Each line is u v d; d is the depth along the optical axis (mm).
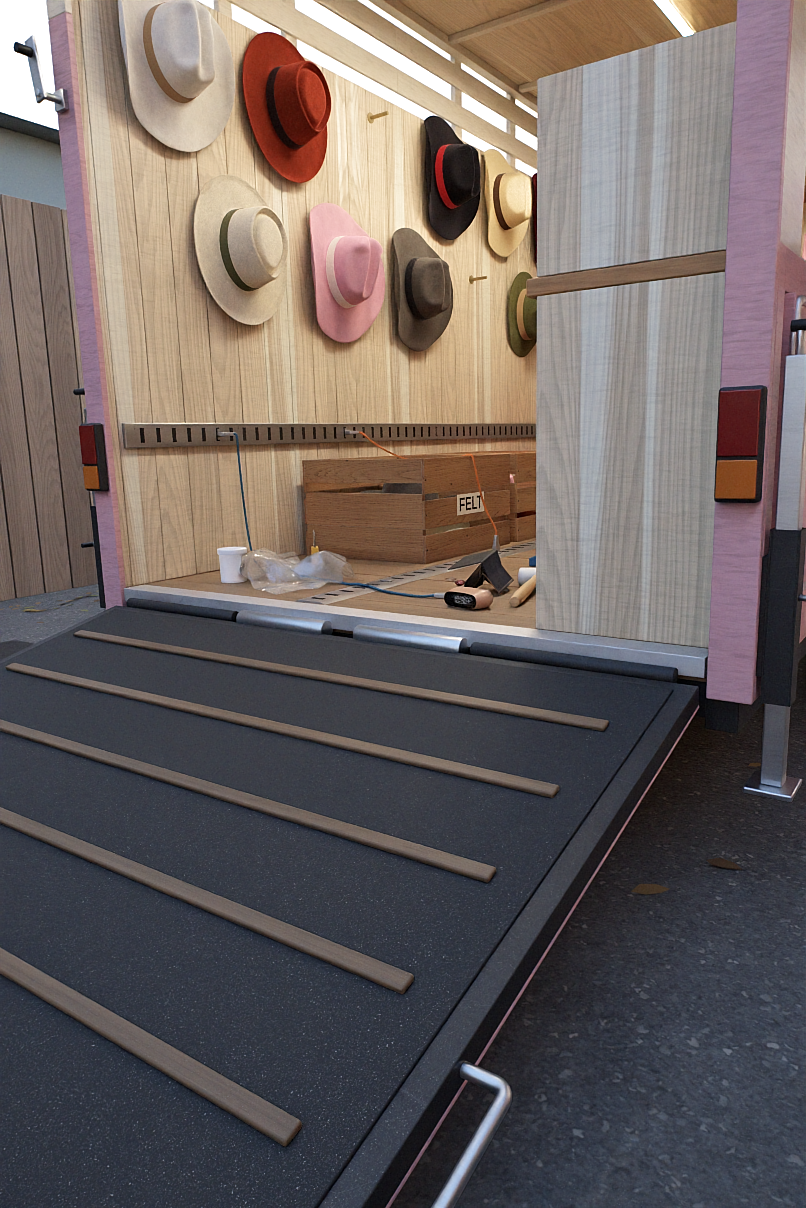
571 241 1358
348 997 811
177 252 2137
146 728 1406
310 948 868
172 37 1944
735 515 1213
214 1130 702
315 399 2615
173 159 2102
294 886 975
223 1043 783
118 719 1454
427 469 2309
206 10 1973
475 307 3339
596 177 1317
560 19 2925
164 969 883
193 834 1102
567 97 1321
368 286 2585
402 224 2899
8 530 3854
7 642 3130
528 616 1627
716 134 1210
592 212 1331
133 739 1377
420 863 979
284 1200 639
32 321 3853
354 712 1347
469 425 3360
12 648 3033
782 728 1252
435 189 2994
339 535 2505
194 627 1817
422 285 2861
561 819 1014
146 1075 763
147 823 1142
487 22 2927
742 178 1132
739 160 1130
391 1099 706
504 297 3521
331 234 2573
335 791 1145
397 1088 713
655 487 1351
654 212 1277
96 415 2003
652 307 1305
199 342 2221
